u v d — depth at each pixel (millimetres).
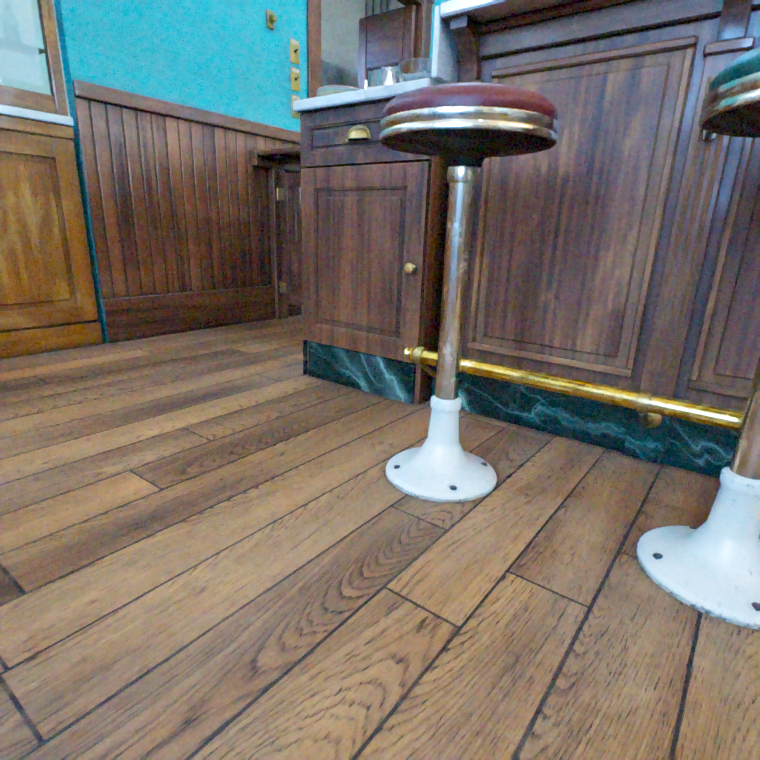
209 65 2379
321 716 571
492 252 1401
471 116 782
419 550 874
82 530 896
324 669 632
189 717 564
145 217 2285
